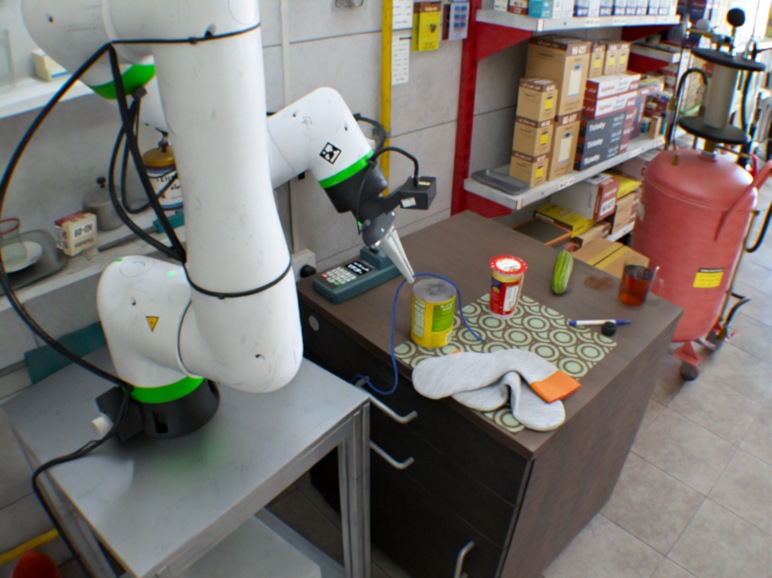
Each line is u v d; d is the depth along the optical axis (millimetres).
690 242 1827
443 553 1191
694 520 1531
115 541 674
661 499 1606
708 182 1740
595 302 1215
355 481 1001
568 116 1772
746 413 1900
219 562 1166
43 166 985
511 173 1814
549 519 1151
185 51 479
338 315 1160
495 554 1046
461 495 1058
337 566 1292
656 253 1928
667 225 1859
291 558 1188
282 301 660
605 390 1005
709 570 1382
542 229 2149
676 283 1915
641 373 1165
